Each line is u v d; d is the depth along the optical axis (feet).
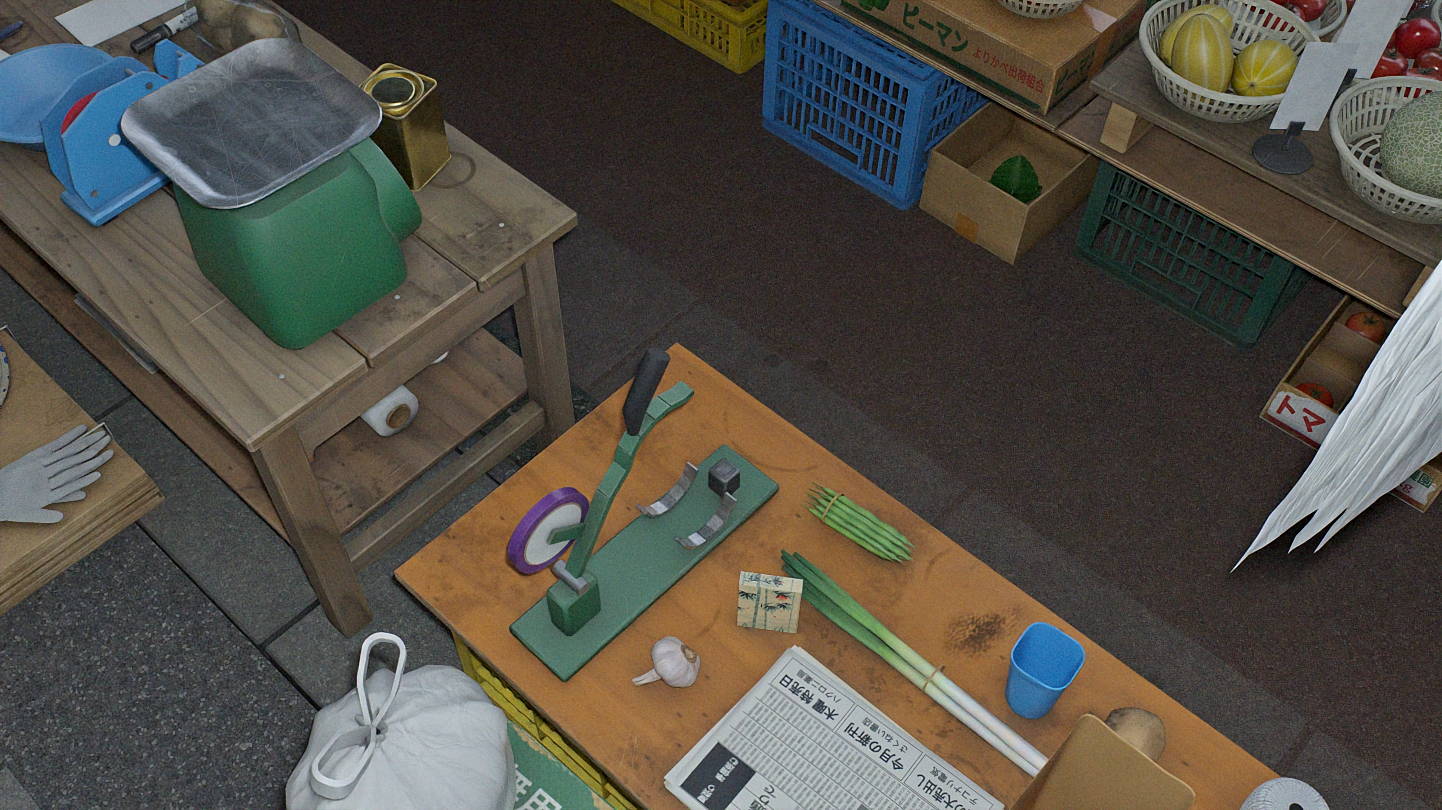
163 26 5.699
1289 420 7.105
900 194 8.119
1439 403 2.074
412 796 3.328
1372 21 6.138
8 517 5.812
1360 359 7.416
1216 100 6.231
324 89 4.455
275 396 4.548
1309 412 6.977
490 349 6.175
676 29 9.132
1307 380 7.321
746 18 8.613
